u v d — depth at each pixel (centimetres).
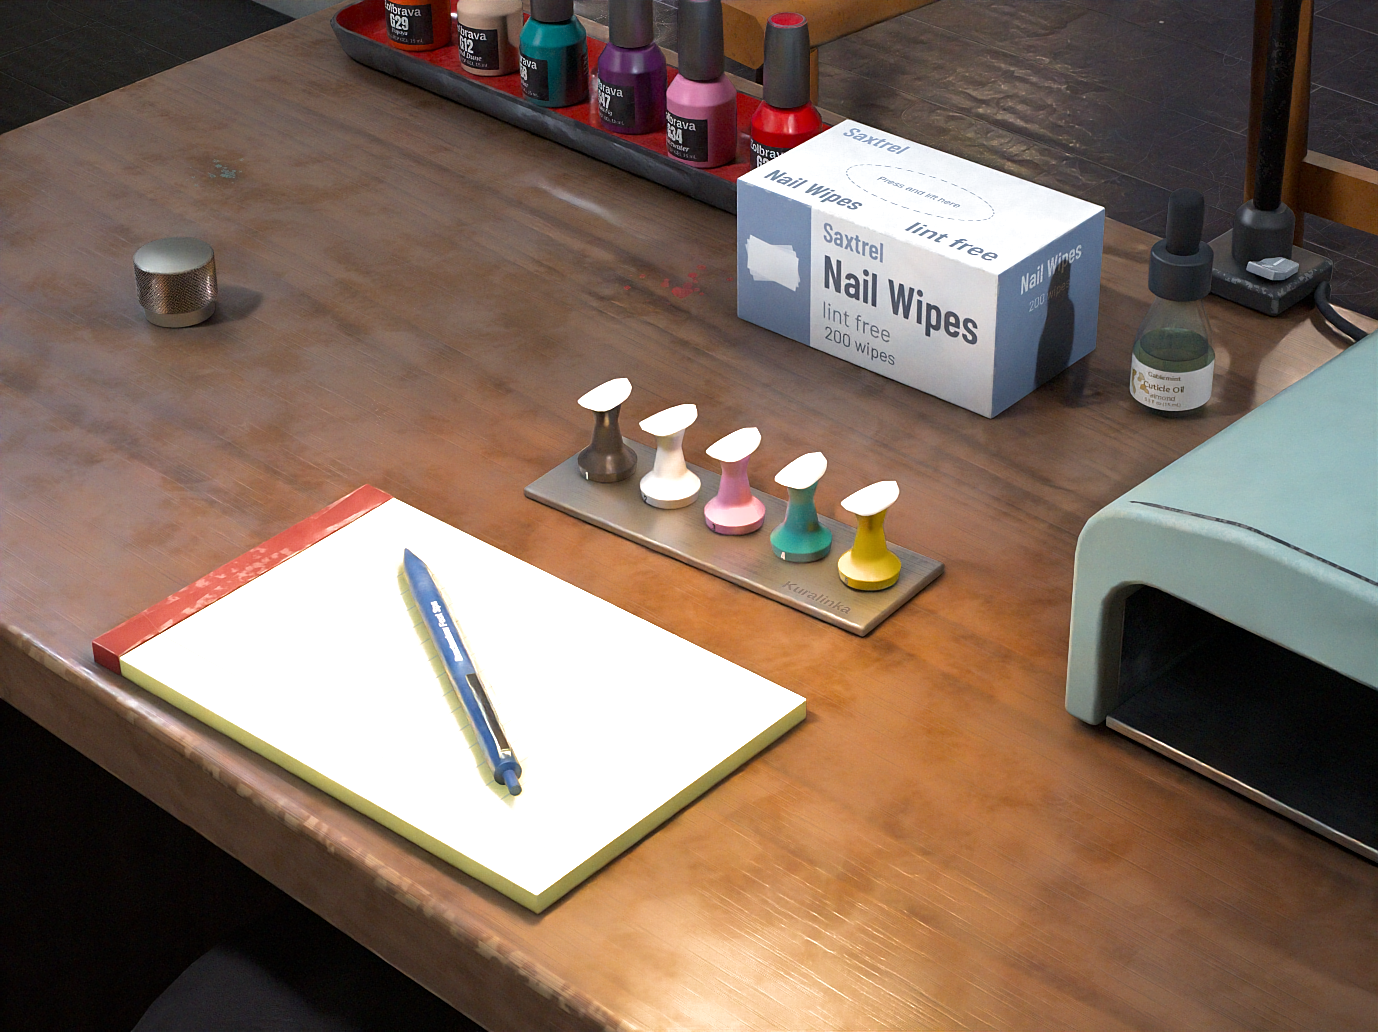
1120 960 86.8
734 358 116.7
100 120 135.7
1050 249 111.4
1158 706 95.8
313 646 99.3
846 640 100.6
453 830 91.1
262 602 101.6
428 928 89.7
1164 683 96.8
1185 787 93.6
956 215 113.1
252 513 107.7
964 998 85.6
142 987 155.9
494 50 137.1
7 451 111.6
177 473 110.1
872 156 117.5
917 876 90.1
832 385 114.8
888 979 86.3
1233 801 93.0
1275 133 117.3
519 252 124.4
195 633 100.1
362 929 92.7
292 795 93.9
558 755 94.2
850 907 89.0
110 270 123.6
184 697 97.2
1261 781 92.4
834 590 102.4
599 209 127.6
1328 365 98.2
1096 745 95.5
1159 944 87.4
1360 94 314.8
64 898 149.2
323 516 105.9
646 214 127.1
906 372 114.4
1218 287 119.8
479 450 111.2
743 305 118.8
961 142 306.4
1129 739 95.7
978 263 109.9
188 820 98.0
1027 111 312.4
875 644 100.3
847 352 116.0
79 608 102.8
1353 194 176.3
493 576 102.7
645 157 128.3
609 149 129.9
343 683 97.6
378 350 117.6
